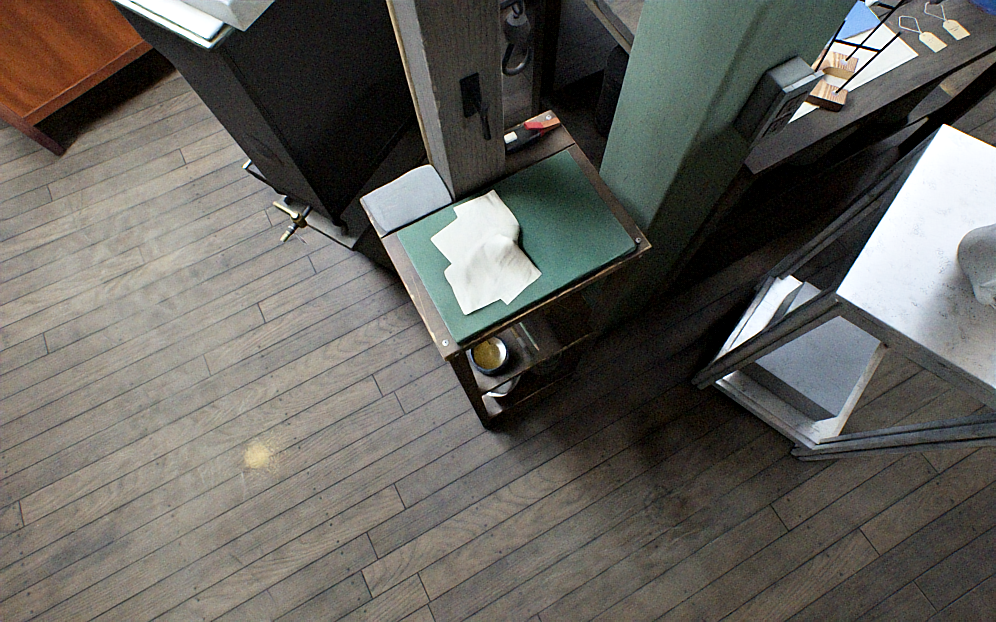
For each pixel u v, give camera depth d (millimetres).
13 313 1739
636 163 881
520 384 1469
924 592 1388
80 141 1977
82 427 1601
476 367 1081
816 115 987
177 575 1451
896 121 1665
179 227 1837
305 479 1530
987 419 897
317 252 1788
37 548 1487
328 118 1050
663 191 845
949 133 956
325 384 1627
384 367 1641
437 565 1441
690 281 1713
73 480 1548
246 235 1818
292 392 1621
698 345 1637
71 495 1533
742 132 706
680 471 1508
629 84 786
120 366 1665
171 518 1503
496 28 533
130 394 1633
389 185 785
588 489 1499
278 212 1847
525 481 1511
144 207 1869
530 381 1471
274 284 1750
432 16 482
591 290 1432
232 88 863
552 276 722
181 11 760
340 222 1297
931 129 1743
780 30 561
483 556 1445
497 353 1078
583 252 733
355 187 1261
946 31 1046
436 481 1518
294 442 1568
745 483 1492
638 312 1630
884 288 856
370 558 1451
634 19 1083
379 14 1032
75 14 1714
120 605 1430
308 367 1647
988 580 1395
